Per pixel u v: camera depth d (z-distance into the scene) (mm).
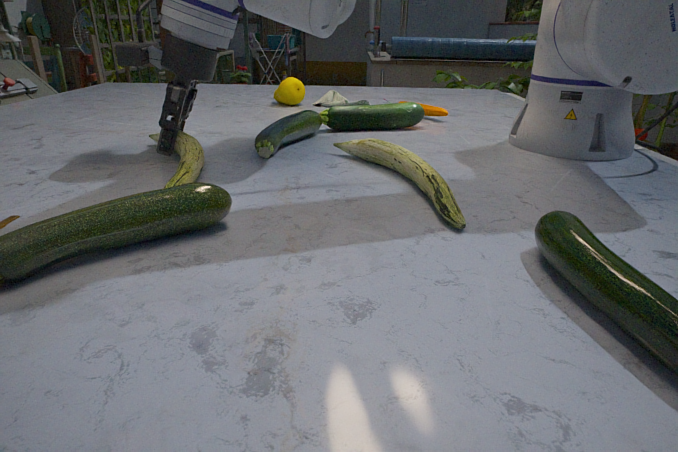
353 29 8612
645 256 410
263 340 290
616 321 298
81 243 368
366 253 405
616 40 494
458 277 369
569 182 607
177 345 284
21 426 225
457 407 242
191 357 274
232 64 3846
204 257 391
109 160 660
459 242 429
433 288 353
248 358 274
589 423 234
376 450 216
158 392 247
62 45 7170
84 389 248
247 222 463
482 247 421
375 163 671
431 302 335
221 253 399
